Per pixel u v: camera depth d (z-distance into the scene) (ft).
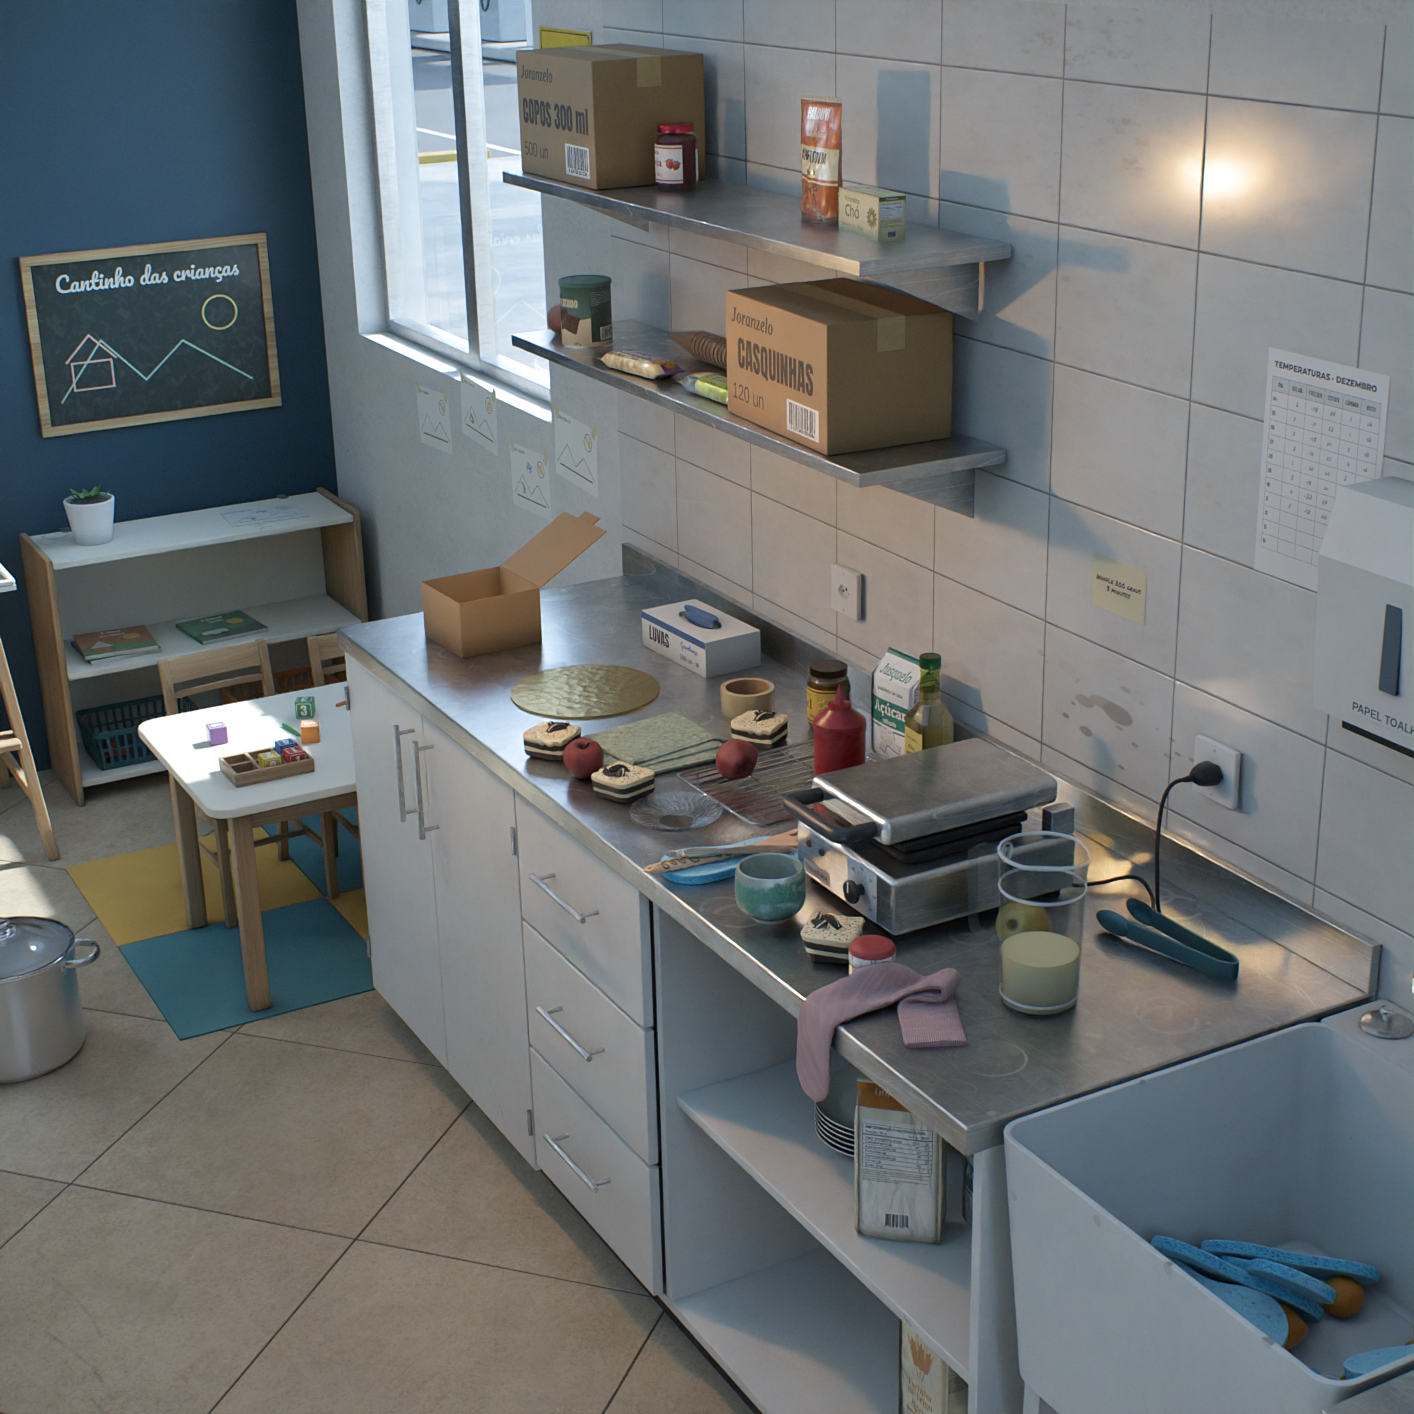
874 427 11.018
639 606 14.553
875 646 12.541
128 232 18.857
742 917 10.233
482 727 12.572
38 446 19.040
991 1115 8.575
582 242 14.896
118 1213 13.305
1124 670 10.557
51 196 18.463
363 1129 14.129
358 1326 12.218
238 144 19.080
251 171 19.205
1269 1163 9.273
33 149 18.280
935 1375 10.378
